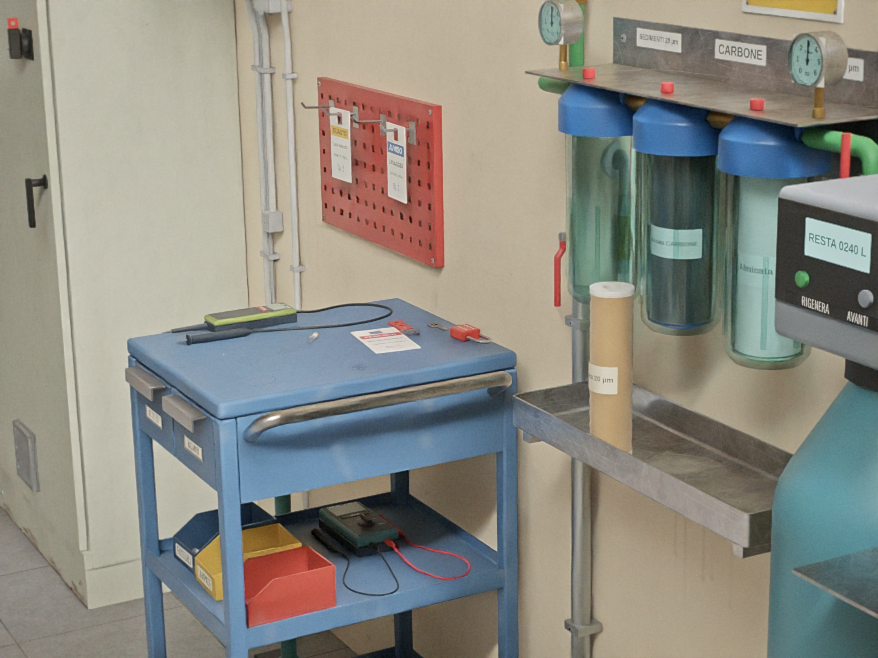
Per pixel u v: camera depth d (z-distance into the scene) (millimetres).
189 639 3958
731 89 2353
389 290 3462
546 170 2875
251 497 2763
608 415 2506
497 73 2970
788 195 1892
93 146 3867
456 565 3105
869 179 1931
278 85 3802
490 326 3119
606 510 2863
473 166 3090
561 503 2988
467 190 3122
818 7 2230
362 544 3140
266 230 3887
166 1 3871
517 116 2932
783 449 2429
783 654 1953
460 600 3382
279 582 2879
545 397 2709
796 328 1910
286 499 3654
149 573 3164
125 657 3876
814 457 1907
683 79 2460
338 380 2801
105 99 3855
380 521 3204
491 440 2959
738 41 2381
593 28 2694
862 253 1792
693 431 2596
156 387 2909
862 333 1817
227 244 4075
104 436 4037
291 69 3701
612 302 2461
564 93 2515
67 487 4106
